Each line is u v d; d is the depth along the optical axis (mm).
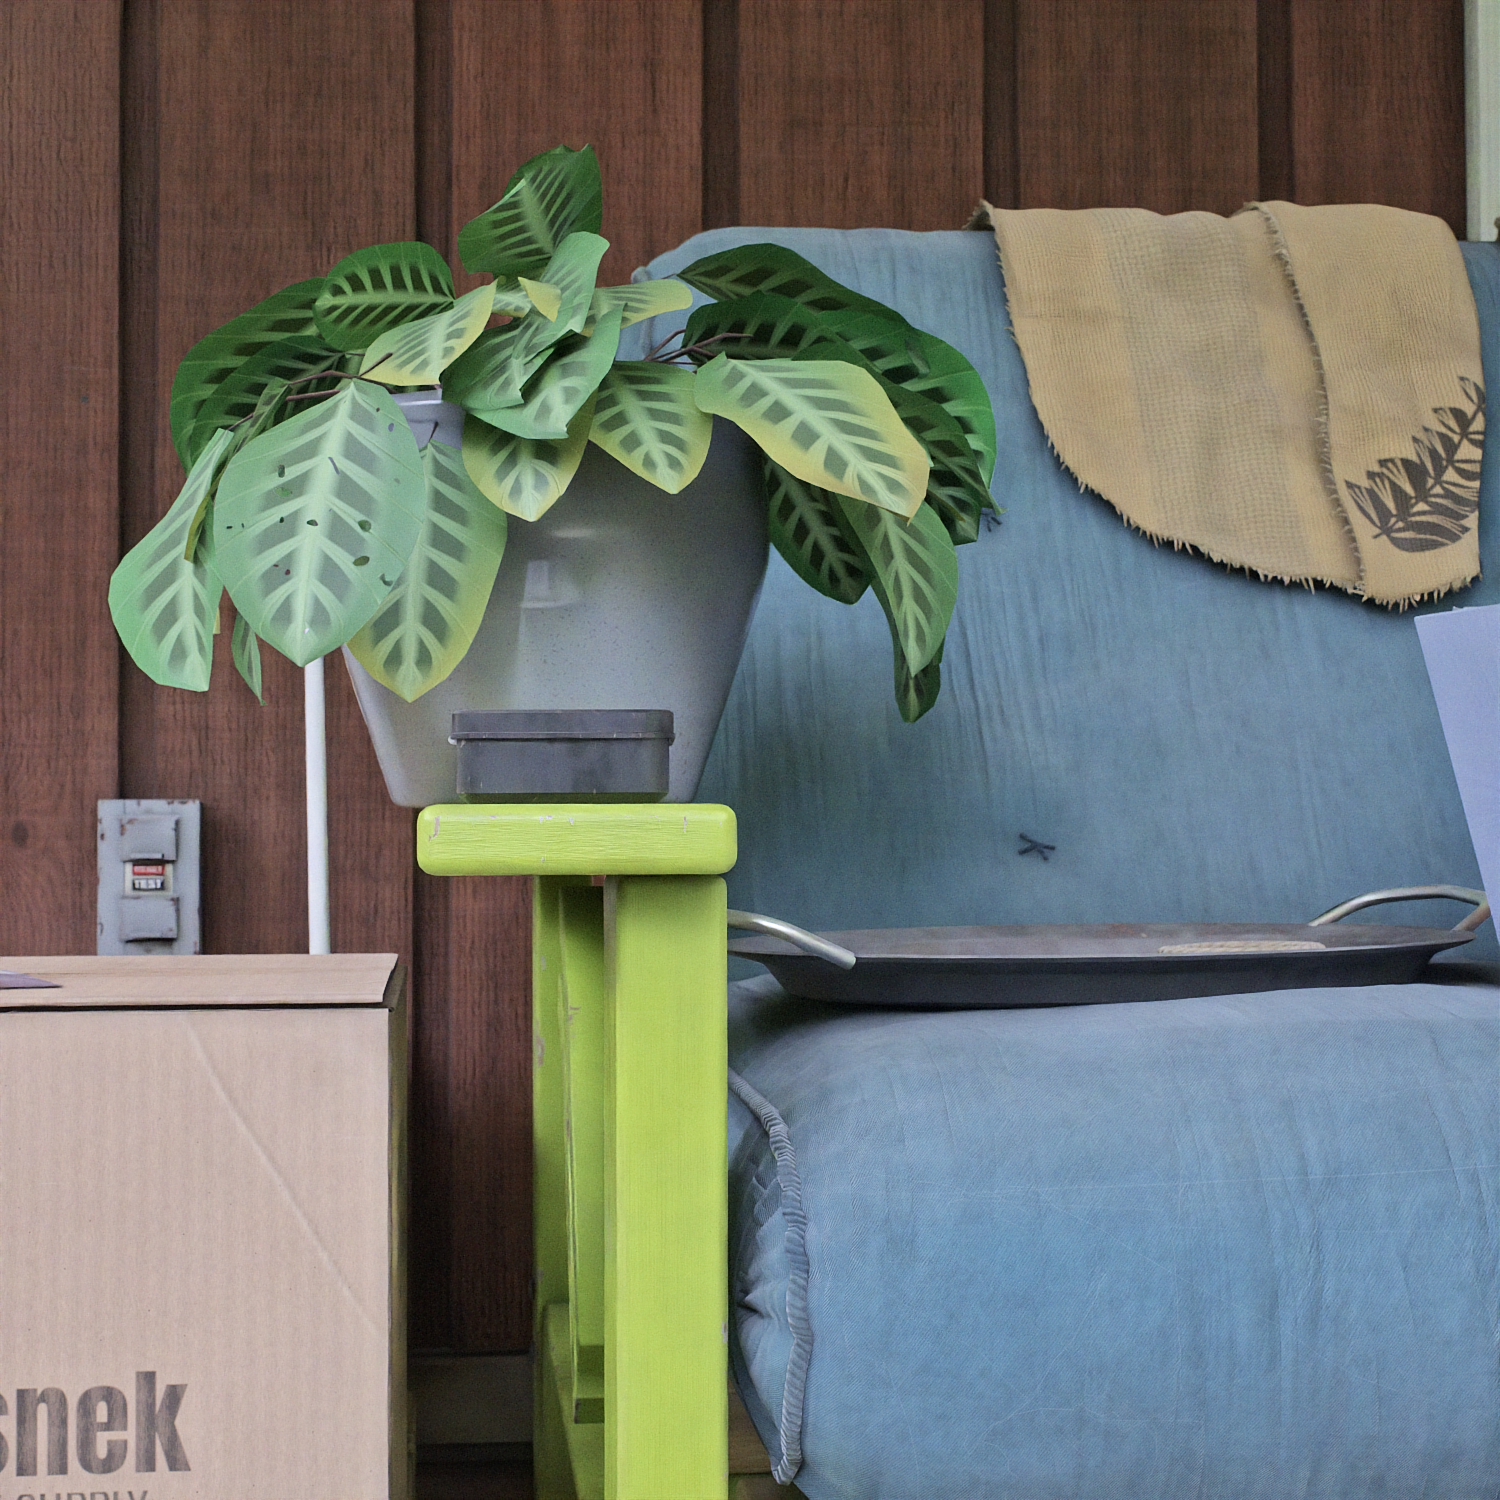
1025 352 1509
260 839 1976
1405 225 1589
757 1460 1041
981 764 1376
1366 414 1493
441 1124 1996
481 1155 1988
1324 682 1419
